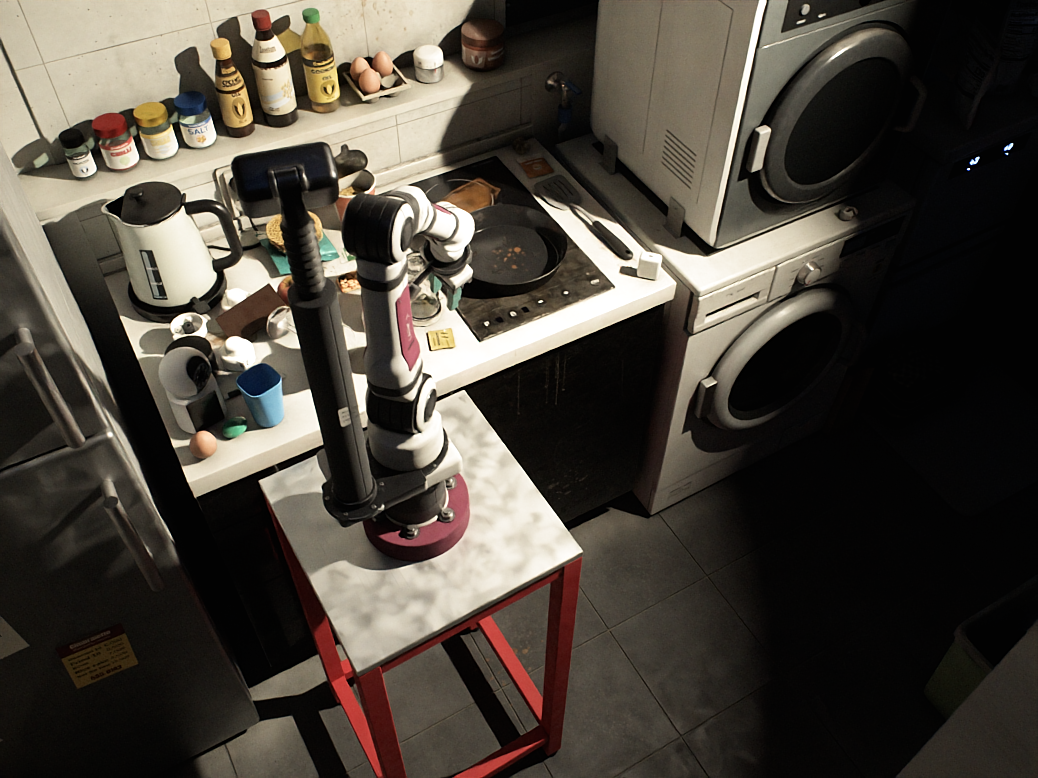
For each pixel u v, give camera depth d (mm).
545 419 2005
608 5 1910
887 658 2283
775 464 2659
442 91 1988
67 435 1206
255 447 1593
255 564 1825
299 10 1842
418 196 1130
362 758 2109
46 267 1385
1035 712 934
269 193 927
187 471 1559
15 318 1125
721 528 2518
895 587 2410
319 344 1049
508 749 1991
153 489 1729
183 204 1678
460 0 2008
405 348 1177
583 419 2084
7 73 1655
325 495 1306
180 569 1607
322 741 2133
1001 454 2682
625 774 2095
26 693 1617
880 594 2396
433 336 1761
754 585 2407
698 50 1708
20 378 1185
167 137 1786
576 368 1935
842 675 2253
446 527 1444
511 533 1492
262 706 2183
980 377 2874
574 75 2156
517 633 2312
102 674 1691
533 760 2112
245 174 923
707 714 2186
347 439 1183
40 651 1562
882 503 2578
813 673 2255
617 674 2246
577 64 2138
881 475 2639
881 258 2200
